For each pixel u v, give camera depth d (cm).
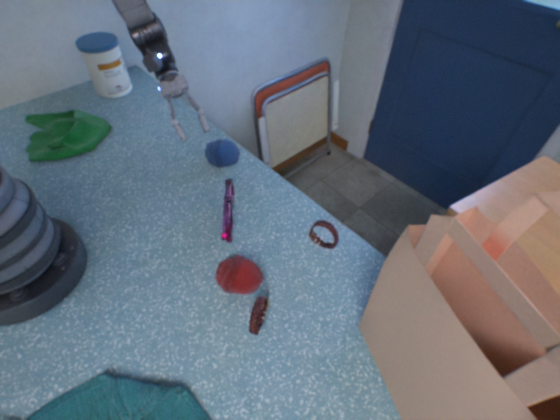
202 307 62.7
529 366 26.3
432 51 161.5
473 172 176.0
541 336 24.5
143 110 102.9
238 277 60.7
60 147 89.0
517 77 141.7
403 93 183.9
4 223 51.1
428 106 176.4
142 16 63.9
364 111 205.9
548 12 125.0
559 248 71.7
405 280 40.8
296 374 55.5
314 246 71.9
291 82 179.0
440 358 37.3
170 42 126.2
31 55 100.9
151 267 67.9
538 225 75.6
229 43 143.2
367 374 55.7
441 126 176.5
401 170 209.3
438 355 37.6
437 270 51.9
